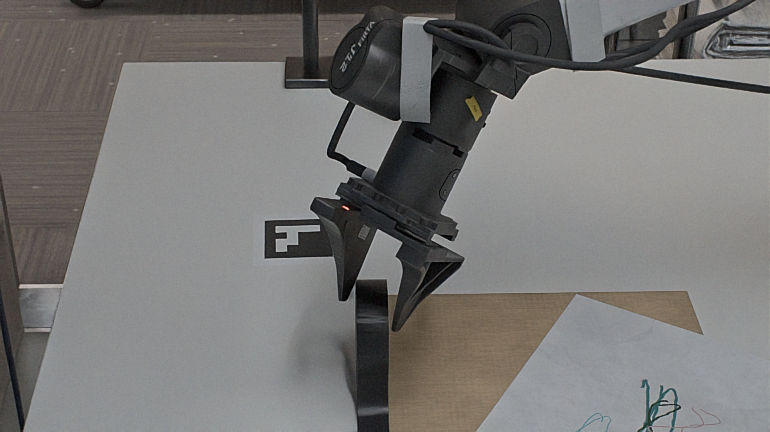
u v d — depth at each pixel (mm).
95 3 3671
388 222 967
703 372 1104
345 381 1094
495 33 942
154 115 1458
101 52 3461
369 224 970
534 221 1296
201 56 3451
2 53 3448
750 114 1481
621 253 1253
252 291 1195
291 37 3552
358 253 1060
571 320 1160
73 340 1133
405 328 1148
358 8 3710
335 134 1040
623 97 1509
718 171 1379
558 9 944
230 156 1389
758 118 1473
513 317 1163
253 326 1153
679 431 1044
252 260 1234
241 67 1556
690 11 1682
